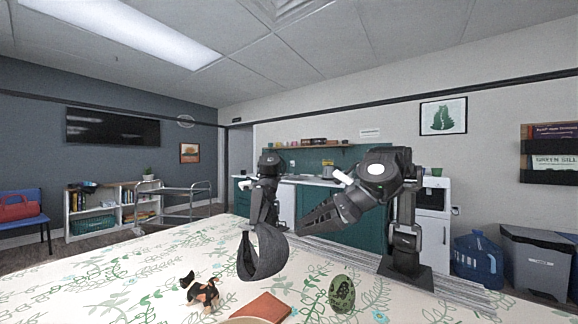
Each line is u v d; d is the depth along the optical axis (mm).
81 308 447
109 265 625
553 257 1183
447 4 1204
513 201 1459
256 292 501
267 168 487
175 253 704
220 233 890
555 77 436
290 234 880
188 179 3317
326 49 1707
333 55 1807
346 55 1806
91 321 411
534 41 1394
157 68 2079
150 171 2740
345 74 2227
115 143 2457
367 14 1289
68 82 2168
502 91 1491
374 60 1898
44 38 1558
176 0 1178
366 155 302
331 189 1745
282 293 498
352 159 2195
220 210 3212
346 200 326
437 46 1657
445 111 1689
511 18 1323
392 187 280
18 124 1898
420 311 440
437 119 1722
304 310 442
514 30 1452
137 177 2711
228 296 486
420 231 537
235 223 1026
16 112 1888
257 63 1963
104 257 674
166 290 508
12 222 1636
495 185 1515
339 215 309
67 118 2118
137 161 2709
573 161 1282
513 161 1458
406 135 1876
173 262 643
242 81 2428
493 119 1520
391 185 273
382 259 630
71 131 2143
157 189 2358
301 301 470
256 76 2278
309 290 509
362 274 579
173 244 776
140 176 2740
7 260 1644
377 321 413
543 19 1332
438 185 1411
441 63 1713
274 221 877
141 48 1699
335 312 437
